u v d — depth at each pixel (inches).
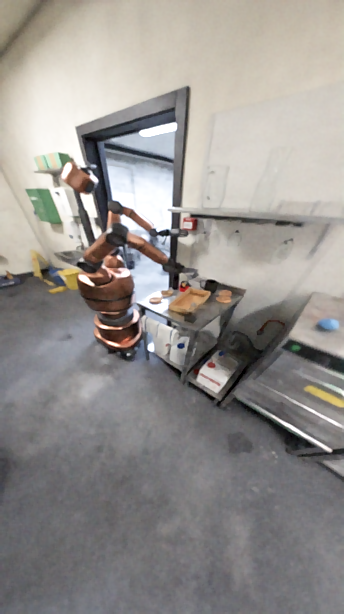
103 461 40.42
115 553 30.00
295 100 24.65
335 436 29.29
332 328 24.50
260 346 55.52
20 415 48.40
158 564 29.20
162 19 27.92
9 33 44.00
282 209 25.55
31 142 66.08
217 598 26.83
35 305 97.02
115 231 27.36
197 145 34.84
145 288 118.94
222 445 43.65
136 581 27.86
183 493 36.34
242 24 23.77
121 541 31.07
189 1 25.32
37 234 120.29
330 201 22.33
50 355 66.88
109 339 60.60
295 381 27.59
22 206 107.60
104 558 29.56
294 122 25.82
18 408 49.98
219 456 41.75
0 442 43.02
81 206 35.16
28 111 57.63
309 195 29.28
